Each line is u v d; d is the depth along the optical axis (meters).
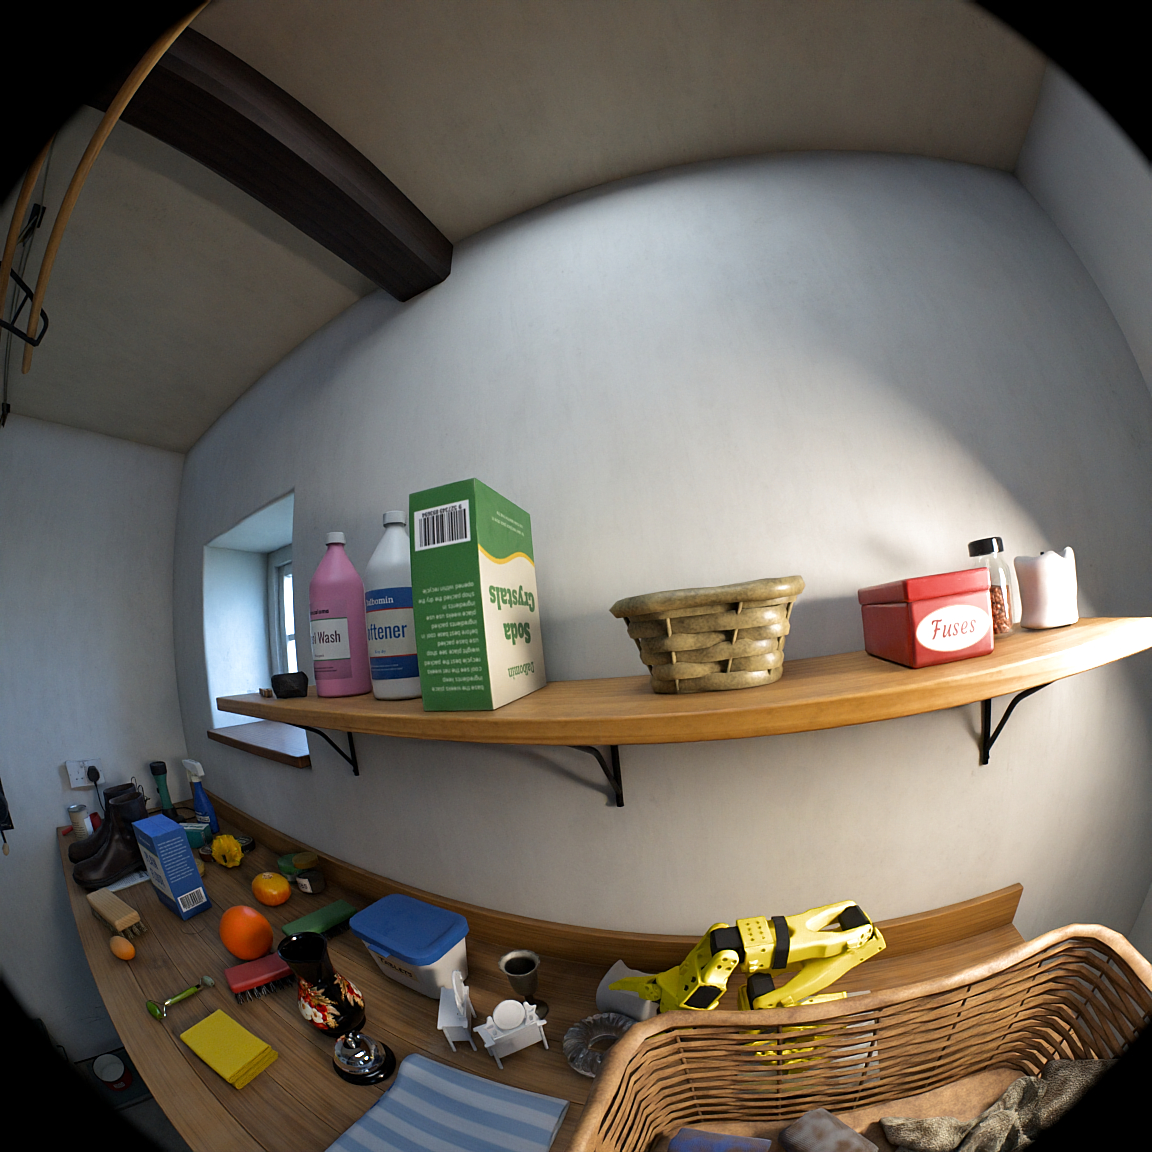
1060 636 0.215
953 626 0.250
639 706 0.315
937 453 0.396
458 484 0.378
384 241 0.530
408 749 0.632
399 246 0.552
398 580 0.473
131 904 0.356
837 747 0.428
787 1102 0.162
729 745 0.472
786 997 0.252
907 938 0.342
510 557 0.441
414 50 0.218
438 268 0.640
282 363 0.870
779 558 0.464
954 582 0.250
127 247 0.290
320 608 0.507
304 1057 0.223
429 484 0.637
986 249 0.334
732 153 0.477
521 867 0.556
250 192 0.313
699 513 0.497
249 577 1.146
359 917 0.455
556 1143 0.169
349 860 0.691
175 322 0.565
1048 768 0.312
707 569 0.492
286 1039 0.242
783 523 0.463
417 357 0.672
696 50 0.259
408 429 0.663
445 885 0.603
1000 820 0.333
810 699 0.249
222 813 0.896
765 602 0.311
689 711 0.275
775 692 0.291
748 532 0.477
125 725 0.821
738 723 0.262
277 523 0.957
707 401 0.498
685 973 0.293
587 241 0.569
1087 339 0.272
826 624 0.442
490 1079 0.260
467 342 0.633
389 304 0.722
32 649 0.508
